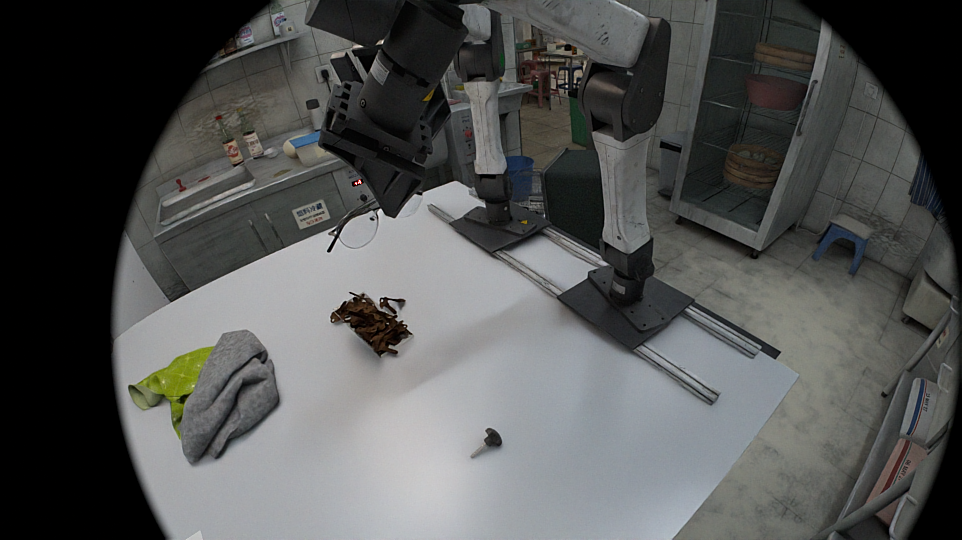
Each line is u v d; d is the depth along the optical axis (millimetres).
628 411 583
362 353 690
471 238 917
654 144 3159
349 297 811
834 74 1523
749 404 581
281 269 906
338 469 527
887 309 1921
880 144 1884
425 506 488
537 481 509
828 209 2346
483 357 673
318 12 212
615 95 409
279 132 1837
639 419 572
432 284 832
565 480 509
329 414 596
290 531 461
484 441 537
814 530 1157
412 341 708
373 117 307
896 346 1722
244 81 1579
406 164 345
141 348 722
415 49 266
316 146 1526
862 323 1850
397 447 552
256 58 1552
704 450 530
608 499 488
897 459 1040
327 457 541
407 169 342
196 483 504
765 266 2227
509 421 578
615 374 635
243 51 1320
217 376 591
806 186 2150
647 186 3052
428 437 563
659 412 579
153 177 1493
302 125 1896
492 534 461
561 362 658
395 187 372
